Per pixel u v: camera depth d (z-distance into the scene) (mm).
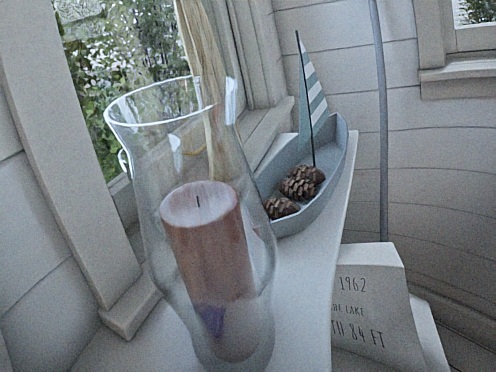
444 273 766
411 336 470
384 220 689
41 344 241
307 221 376
